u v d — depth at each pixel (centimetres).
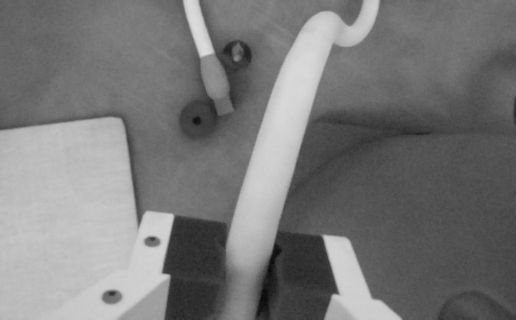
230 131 24.2
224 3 24.2
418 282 17.8
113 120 23.2
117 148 23.2
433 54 25.3
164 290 6.4
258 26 24.4
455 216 17.9
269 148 7.4
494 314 18.8
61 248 22.9
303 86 7.9
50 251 22.8
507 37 25.7
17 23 23.3
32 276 22.7
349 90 24.8
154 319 6.4
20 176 22.7
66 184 22.9
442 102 25.3
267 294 7.9
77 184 23.0
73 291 22.9
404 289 17.7
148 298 6.0
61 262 22.9
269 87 24.4
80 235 23.0
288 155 7.4
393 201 17.7
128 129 23.7
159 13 23.9
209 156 24.0
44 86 23.3
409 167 17.8
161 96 23.9
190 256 6.8
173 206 23.8
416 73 25.2
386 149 18.3
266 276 8.2
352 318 6.3
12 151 22.7
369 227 17.6
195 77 24.0
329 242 7.9
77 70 23.5
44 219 22.8
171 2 24.0
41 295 22.7
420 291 17.8
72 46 23.5
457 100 25.4
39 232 22.8
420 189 17.8
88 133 23.1
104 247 23.1
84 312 5.4
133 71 23.7
